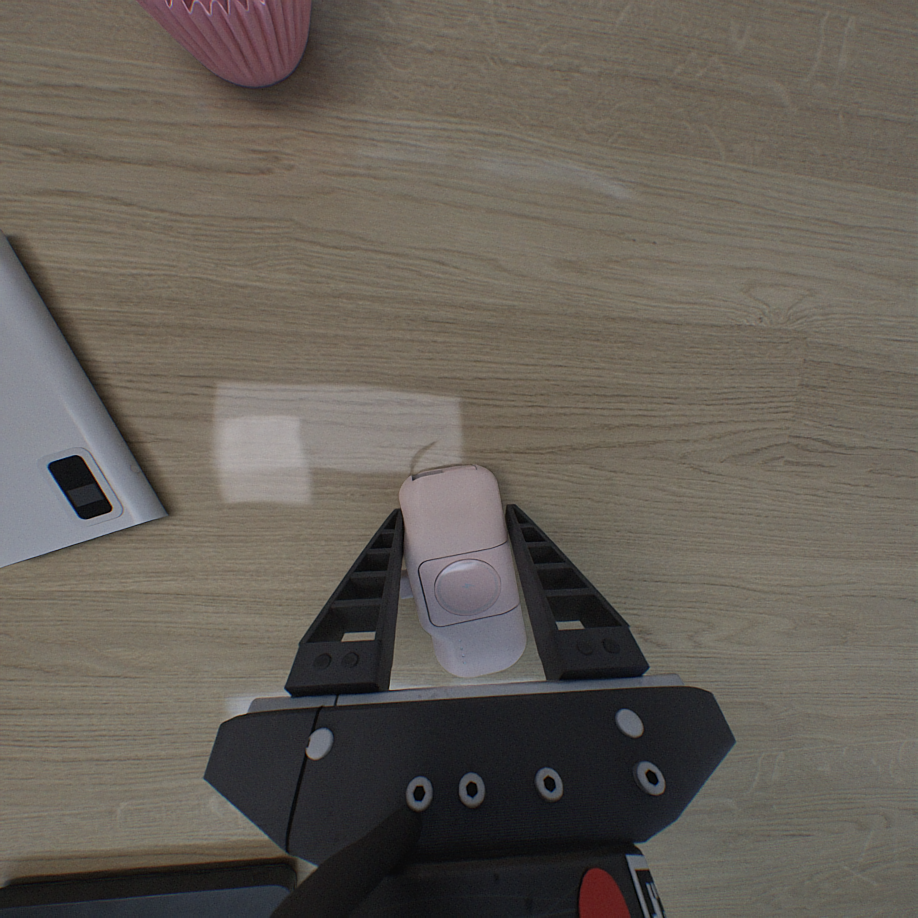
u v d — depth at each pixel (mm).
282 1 105
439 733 70
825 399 181
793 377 177
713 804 213
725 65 152
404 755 67
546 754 67
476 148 145
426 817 60
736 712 204
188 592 158
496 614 145
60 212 132
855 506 193
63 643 155
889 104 163
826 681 209
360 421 156
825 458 186
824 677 208
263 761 67
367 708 75
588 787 63
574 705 75
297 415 152
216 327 143
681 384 171
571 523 175
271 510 157
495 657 148
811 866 230
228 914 170
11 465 130
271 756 68
